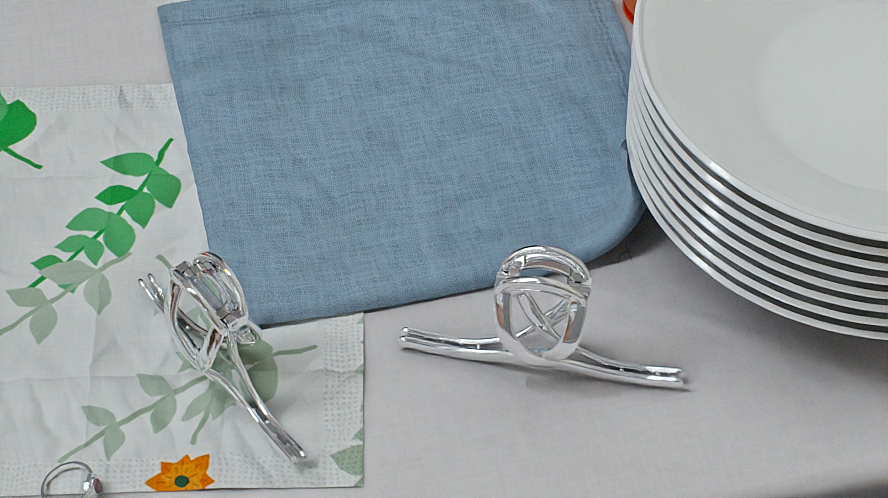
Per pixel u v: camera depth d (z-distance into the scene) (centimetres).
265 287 79.2
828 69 79.5
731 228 73.4
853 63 79.7
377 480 74.4
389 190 82.8
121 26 89.7
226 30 88.9
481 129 85.0
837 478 74.7
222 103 85.5
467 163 83.8
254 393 75.9
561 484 74.3
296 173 83.3
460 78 86.9
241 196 82.3
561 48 88.1
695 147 72.7
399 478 74.5
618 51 88.2
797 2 81.3
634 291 80.0
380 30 88.8
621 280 80.4
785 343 78.4
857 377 77.3
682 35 77.8
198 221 82.2
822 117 77.8
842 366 77.6
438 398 76.8
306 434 75.7
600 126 85.1
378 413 76.4
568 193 82.7
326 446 75.3
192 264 74.7
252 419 75.5
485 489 74.2
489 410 76.4
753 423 76.0
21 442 75.5
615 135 84.8
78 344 78.3
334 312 79.0
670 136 74.1
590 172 83.5
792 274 73.1
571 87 86.6
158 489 74.1
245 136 84.3
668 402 76.6
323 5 89.9
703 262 76.3
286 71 87.1
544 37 88.5
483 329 78.9
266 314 78.5
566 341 74.4
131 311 79.4
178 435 75.6
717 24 79.2
